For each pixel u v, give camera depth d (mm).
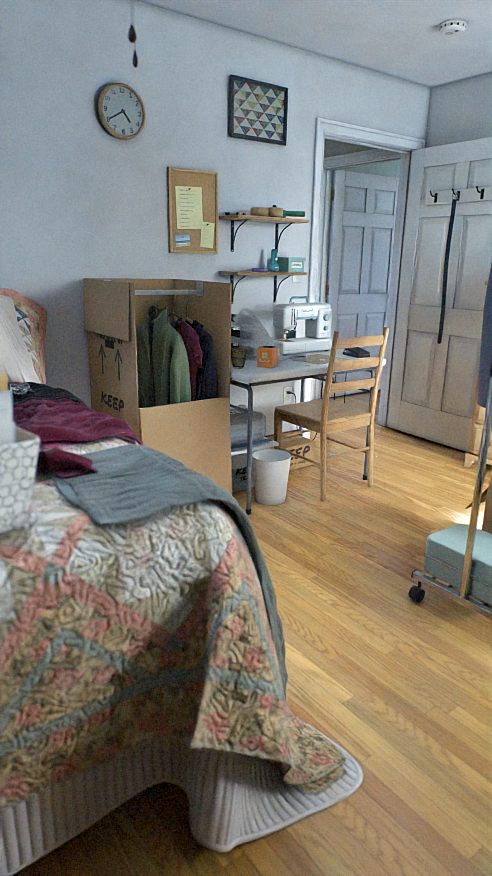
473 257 3835
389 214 5522
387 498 3308
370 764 1559
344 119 3677
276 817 1400
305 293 3842
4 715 1069
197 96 3066
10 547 1077
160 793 1463
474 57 3445
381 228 5509
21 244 2735
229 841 1245
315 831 1373
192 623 1254
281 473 3131
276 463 3095
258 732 1242
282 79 3342
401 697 1801
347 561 2608
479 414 3677
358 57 3484
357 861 1307
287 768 1330
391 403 4615
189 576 1236
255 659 1266
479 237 3777
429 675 1899
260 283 3606
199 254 3305
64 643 1103
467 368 4003
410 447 4224
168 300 3201
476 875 1282
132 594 1167
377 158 4494
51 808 1216
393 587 2407
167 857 1307
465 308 3952
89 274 2960
